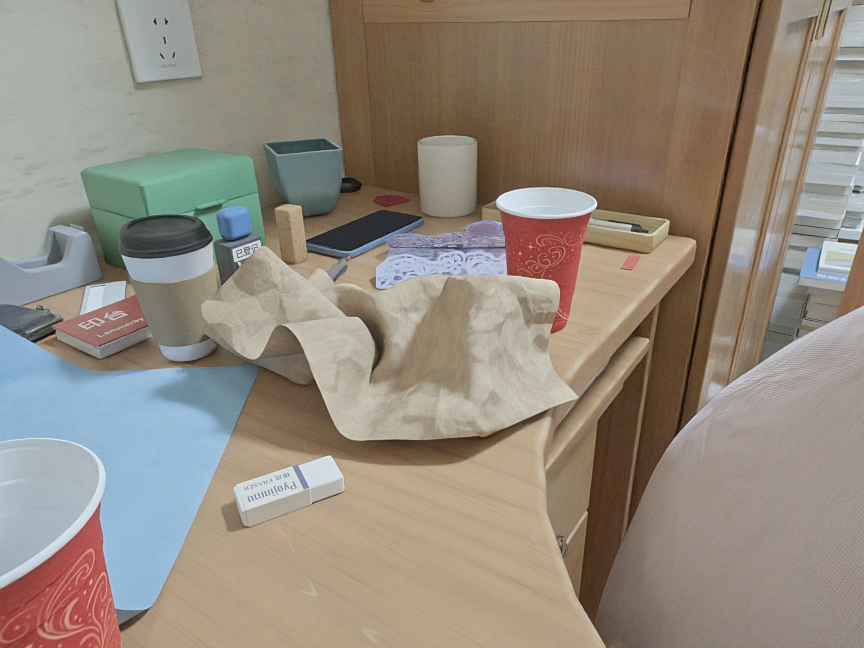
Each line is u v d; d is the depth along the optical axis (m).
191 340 0.495
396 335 0.463
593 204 0.505
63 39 0.658
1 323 0.537
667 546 0.394
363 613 0.294
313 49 0.930
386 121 0.952
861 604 0.280
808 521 0.310
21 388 0.462
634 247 0.707
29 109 0.648
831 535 0.298
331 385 0.403
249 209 0.721
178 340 0.492
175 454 0.401
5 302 0.599
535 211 0.547
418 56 0.879
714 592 0.349
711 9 0.662
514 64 0.805
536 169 0.843
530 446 0.401
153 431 0.424
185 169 0.655
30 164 0.660
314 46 0.930
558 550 0.328
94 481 0.227
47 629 0.201
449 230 0.793
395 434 0.385
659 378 0.856
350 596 0.302
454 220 0.830
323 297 0.452
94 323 0.541
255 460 0.395
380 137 0.970
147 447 0.409
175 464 0.393
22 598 0.188
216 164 0.675
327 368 0.405
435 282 0.498
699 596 0.358
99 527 0.222
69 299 0.624
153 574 0.316
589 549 1.001
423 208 0.850
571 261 0.506
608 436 0.897
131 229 0.472
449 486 0.369
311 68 0.935
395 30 0.884
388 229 0.770
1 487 0.238
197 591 0.308
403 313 0.475
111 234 0.676
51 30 0.648
